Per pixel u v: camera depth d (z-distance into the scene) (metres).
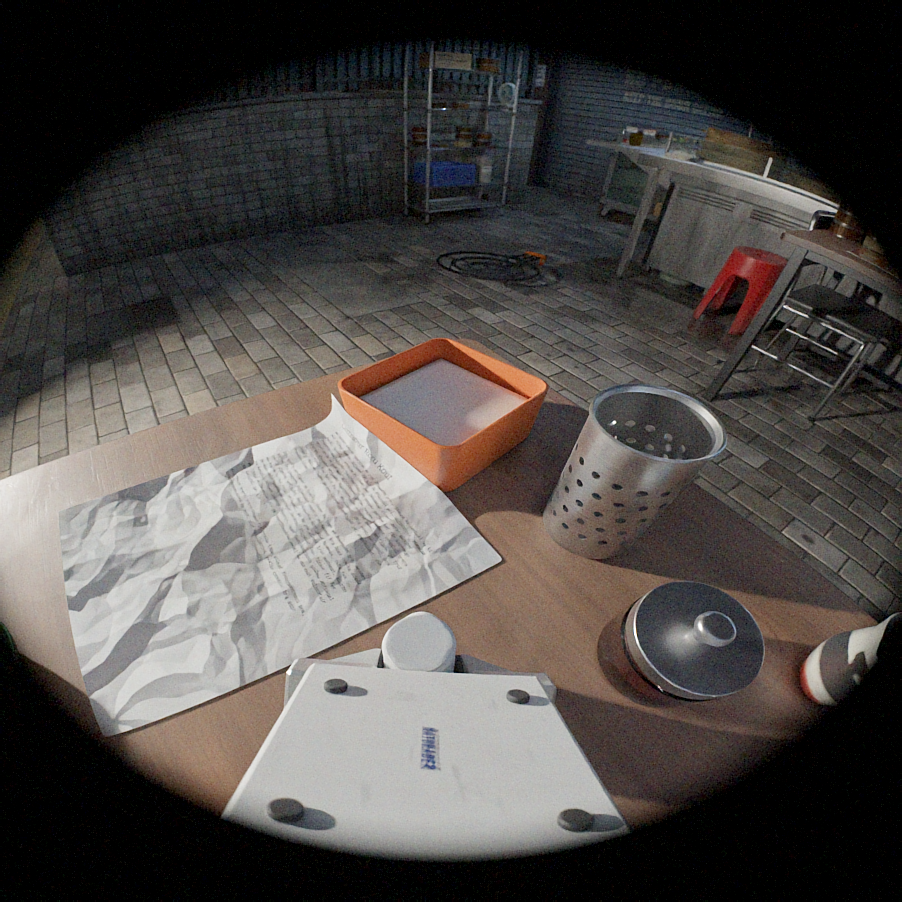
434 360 0.416
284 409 0.417
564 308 2.223
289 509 0.327
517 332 2.000
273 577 0.283
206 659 0.239
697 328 2.145
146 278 2.426
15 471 1.236
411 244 2.927
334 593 0.277
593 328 2.073
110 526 0.305
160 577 0.277
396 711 0.095
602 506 0.250
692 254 2.335
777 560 0.305
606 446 0.221
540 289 2.401
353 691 0.103
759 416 1.598
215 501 0.329
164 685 0.225
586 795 0.066
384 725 0.088
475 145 3.123
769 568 0.300
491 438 0.323
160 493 0.332
